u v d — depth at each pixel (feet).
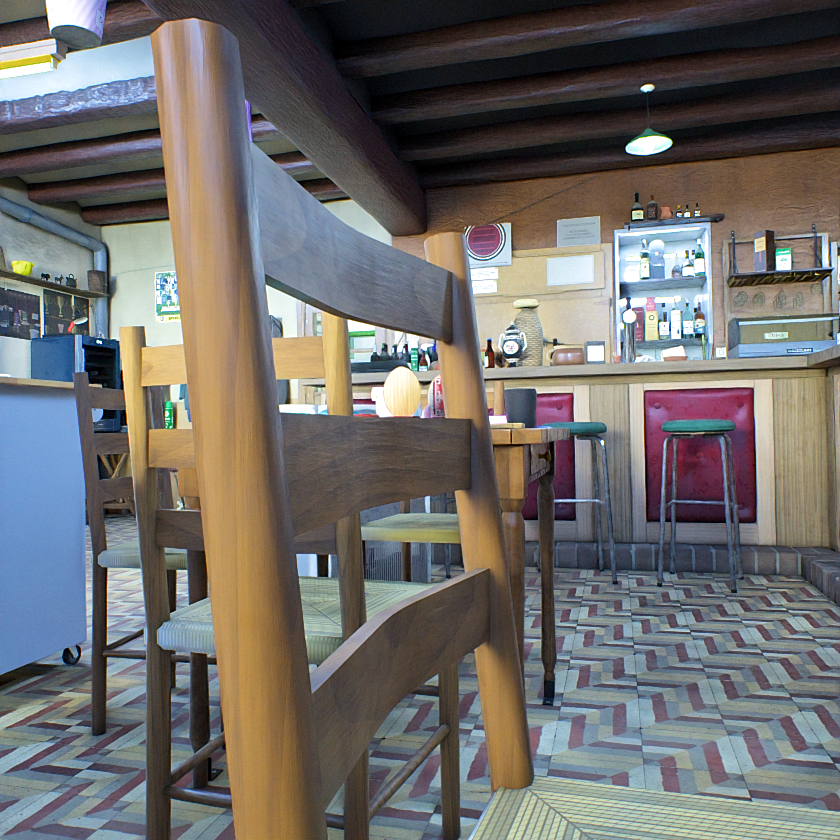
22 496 6.926
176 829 4.436
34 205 20.508
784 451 12.145
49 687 7.000
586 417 13.026
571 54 13.975
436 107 15.008
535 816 1.735
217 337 0.902
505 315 19.444
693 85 14.106
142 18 11.680
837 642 7.993
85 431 5.885
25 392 6.987
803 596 10.153
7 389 6.779
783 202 17.820
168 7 9.309
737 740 5.553
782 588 10.675
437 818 4.511
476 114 16.567
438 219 20.119
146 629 3.592
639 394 12.788
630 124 16.067
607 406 12.906
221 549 0.891
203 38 0.926
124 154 17.103
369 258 1.565
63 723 6.116
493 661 1.882
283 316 21.482
